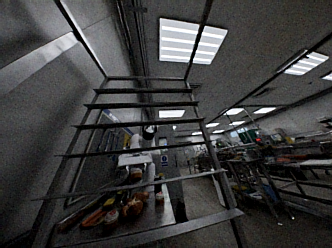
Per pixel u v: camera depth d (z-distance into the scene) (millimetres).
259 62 1808
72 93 402
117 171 784
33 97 262
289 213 1140
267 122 5345
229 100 3175
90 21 518
